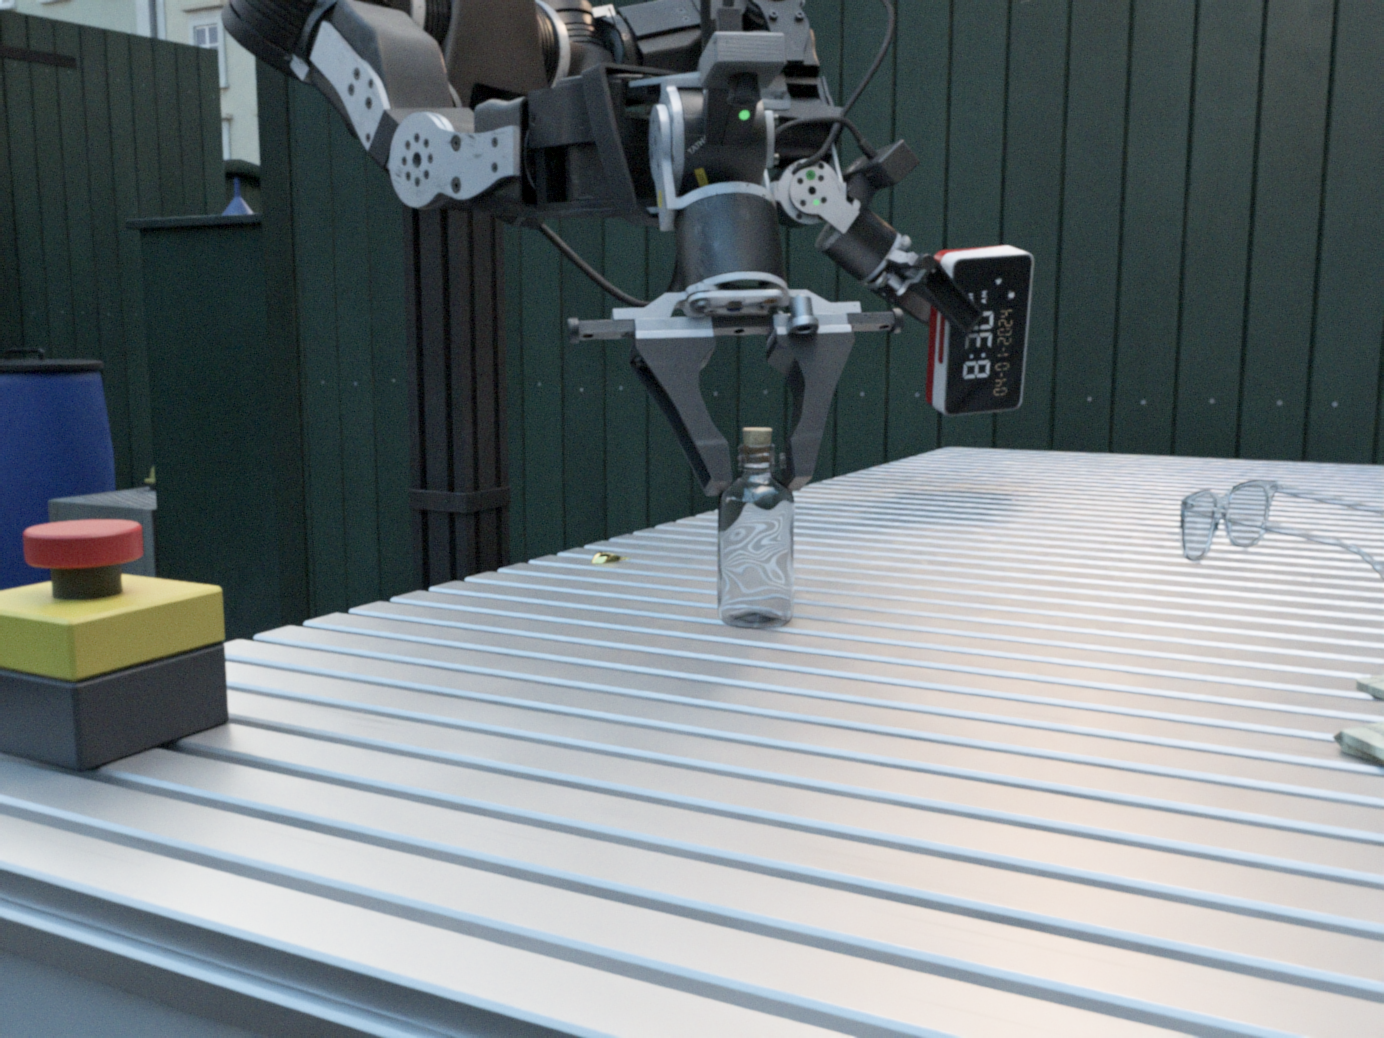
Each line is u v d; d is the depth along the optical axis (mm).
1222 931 336
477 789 439
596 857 382
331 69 895
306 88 2823
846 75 2283
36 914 372
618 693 561
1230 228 2039
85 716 453
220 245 3501
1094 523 1038
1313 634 662
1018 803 426
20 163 4630
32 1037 392
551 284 2609
